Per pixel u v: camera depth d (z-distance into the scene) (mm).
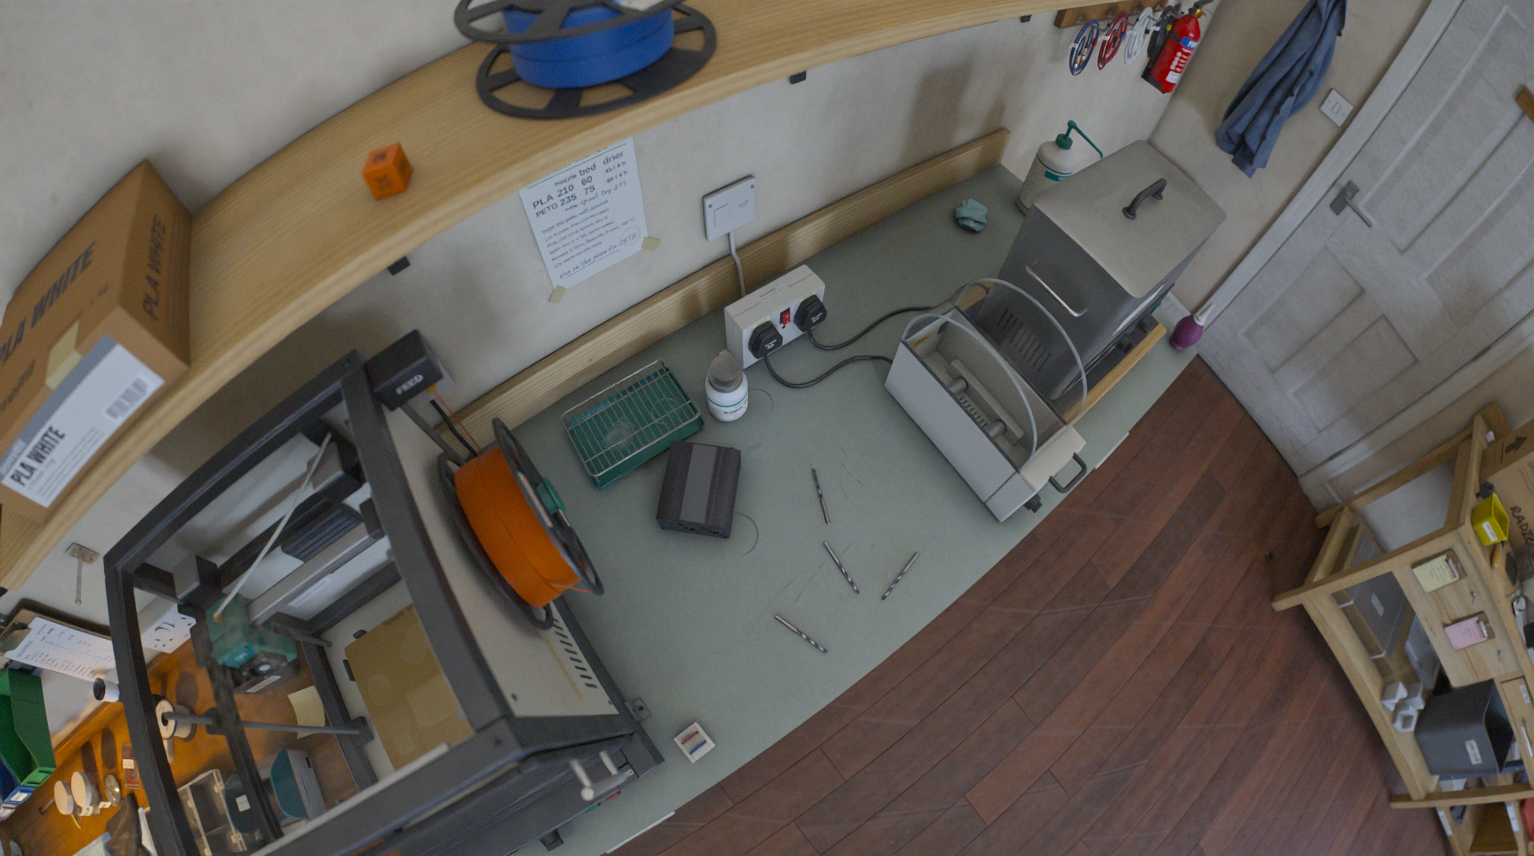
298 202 334
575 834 634
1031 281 735
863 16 439
